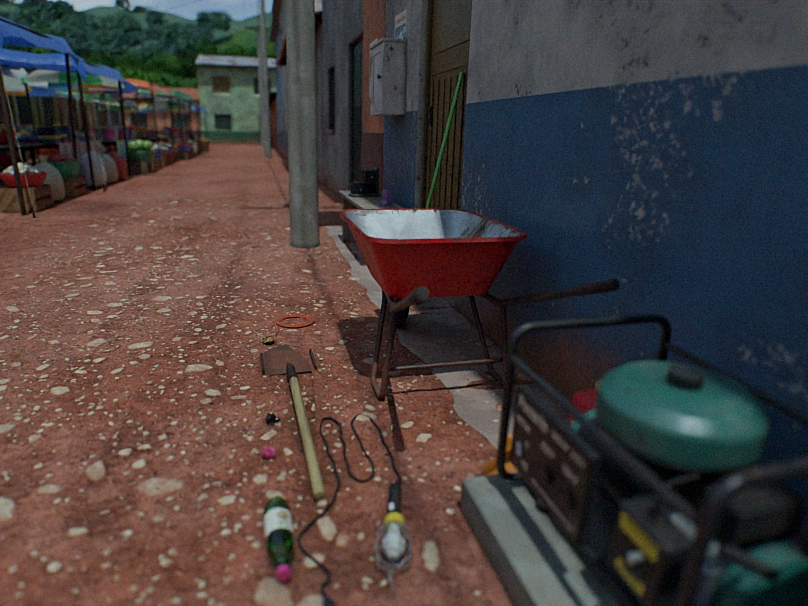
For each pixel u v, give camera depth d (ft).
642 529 2.844
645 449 2.965
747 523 2.719
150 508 4.457
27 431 5.525
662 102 4.577
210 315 9.245
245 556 3.995
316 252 14.181
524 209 7.137
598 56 5.401
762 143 3.671
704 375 3.152
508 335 7.816
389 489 4.588
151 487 4.700
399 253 5.978
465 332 8.744
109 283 10.837
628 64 4.968
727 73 3.911
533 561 3.593
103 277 11.364
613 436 3.149
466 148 9.002
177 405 6.164
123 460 5.117
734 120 3.883
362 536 4.224
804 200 3.402
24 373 6.807
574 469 3.249
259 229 17.447
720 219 4.068
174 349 7.768
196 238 15.747
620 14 5.032
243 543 4.119
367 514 4.489
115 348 7.723
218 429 5.698
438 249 6.059
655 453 2.929
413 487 4.854
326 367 7.318
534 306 7.011
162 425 5.751
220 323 8.852
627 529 2.962
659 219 4.719
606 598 3.302
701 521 2.198
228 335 8.325
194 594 3.640
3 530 4.135
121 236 15.696
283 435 5.623
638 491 3.380
